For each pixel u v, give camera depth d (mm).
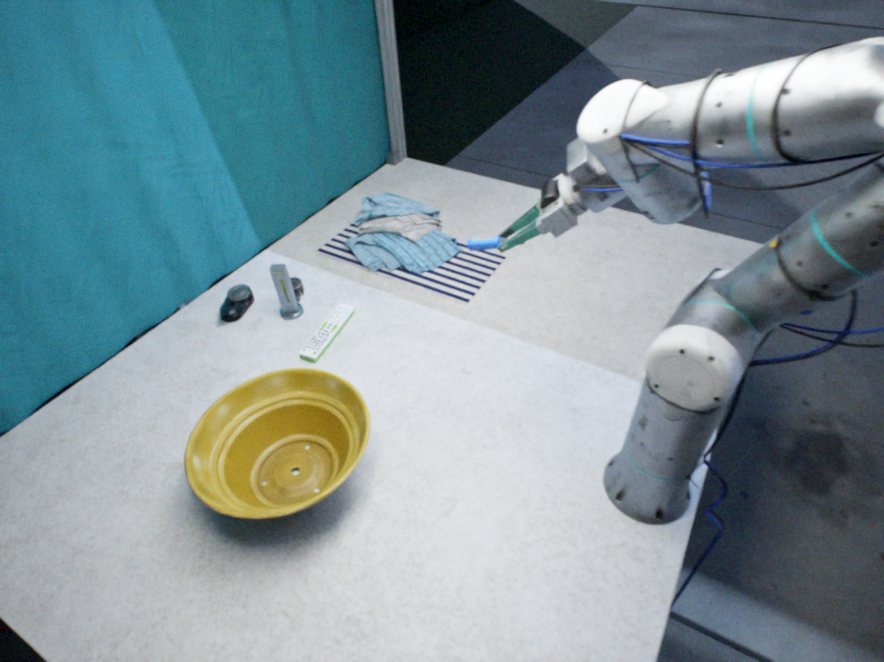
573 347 1276
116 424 1136
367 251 1541
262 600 870
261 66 1389
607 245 1581
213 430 993
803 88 522
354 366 1245
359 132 1813
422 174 1927
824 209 605
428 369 1234
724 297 738
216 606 865
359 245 1559
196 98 1263
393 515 973
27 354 1123
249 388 1043
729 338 692
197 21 1207
